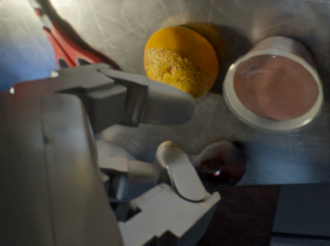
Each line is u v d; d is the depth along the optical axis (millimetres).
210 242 3603
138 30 234
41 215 51
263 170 356
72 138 70
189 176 125
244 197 2339
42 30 257
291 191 1418
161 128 339
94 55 264
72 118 76
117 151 396
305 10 190
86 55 259
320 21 194
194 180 124
